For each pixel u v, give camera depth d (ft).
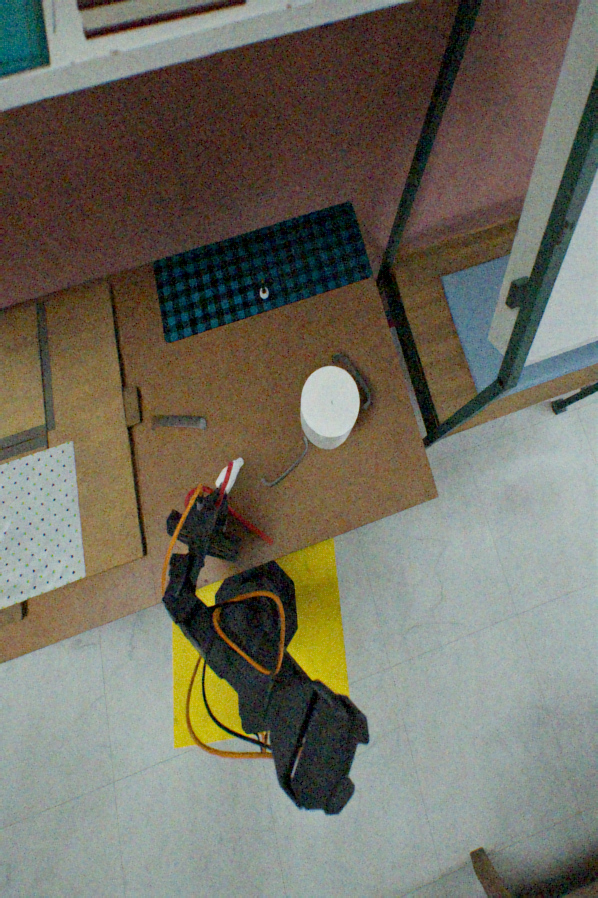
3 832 4.183
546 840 4.185
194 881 4.095
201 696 2.516
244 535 2.476
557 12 2.268
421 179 3.105
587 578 4.776
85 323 2.743
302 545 2.464
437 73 2.353
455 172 3.165
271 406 2.665
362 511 2.512
